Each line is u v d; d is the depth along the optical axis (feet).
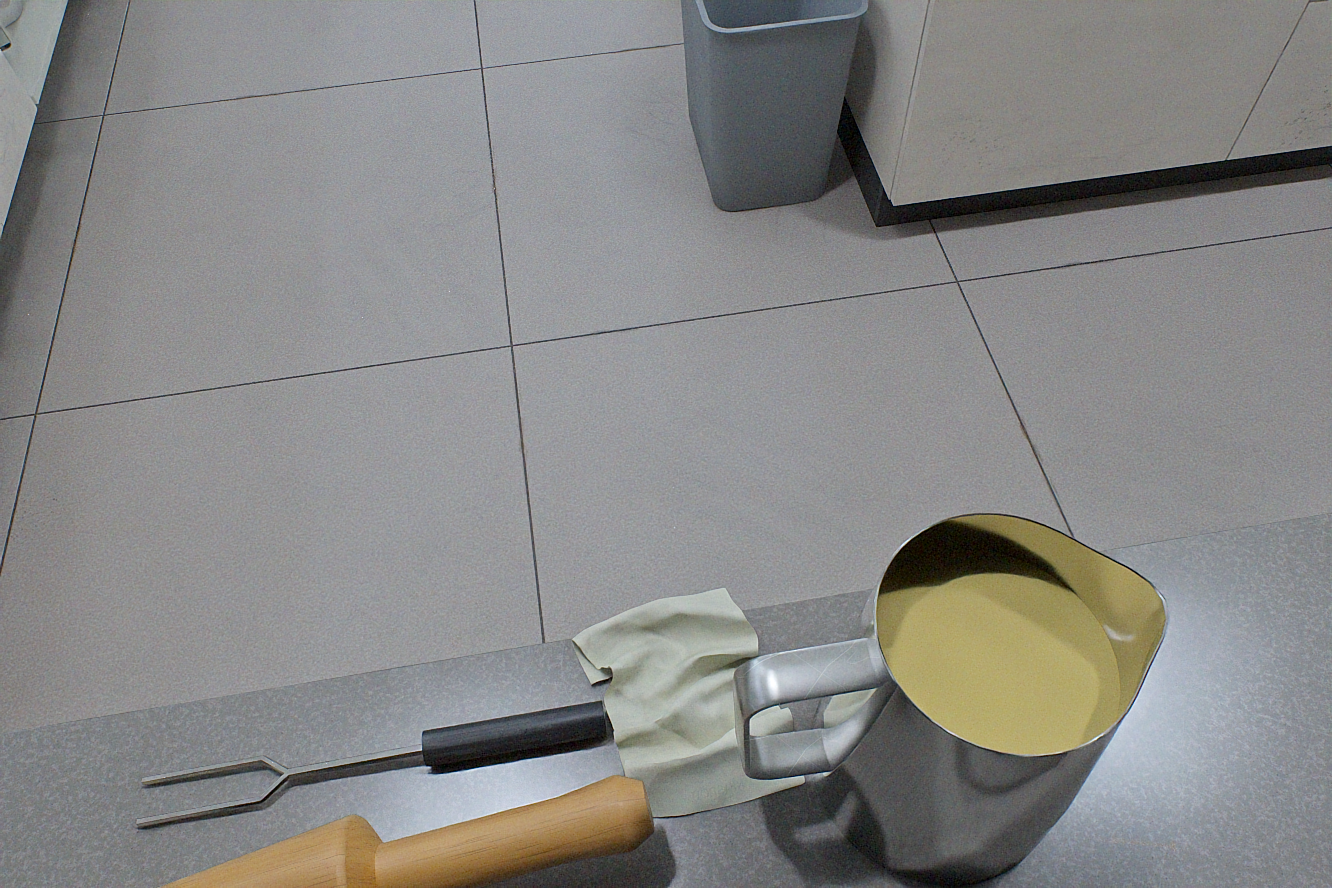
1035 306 5.926
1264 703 1.526
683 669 1.540
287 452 5.476
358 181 6.687
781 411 5.546
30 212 6.598
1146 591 1.162
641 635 1.602
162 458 5.475
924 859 1.317
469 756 1.480
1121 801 1.451
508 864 1.300
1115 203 6.391
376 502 5.283
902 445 5.401
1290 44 5.465
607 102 7.083
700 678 1.565
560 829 1.303
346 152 6.854
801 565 5.015
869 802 1.289
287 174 6.743
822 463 5.349
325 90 7.239
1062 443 5.382
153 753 1.526
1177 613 1.612
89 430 5.593
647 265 6.191
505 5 7.773
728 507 5.212
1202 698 1.533
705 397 5.613
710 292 6.053
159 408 5.667
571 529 5.163
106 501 5.329
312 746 1.526
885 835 1.318
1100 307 5.909
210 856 1.441
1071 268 6.088
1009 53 5.211
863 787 1.281
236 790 1.492
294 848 1.302
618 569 5.028
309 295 6.122
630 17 7.644
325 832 1.312
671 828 1.446
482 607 4.930
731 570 5.009
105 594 5.022
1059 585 1.268
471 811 1.467
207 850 1.445
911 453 5.370
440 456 5.436
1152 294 5.955
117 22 7.777
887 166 5.922
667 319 5.942
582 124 6.956
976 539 1.271
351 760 1.483
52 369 5.846
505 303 6.045
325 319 6.009
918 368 5.690
